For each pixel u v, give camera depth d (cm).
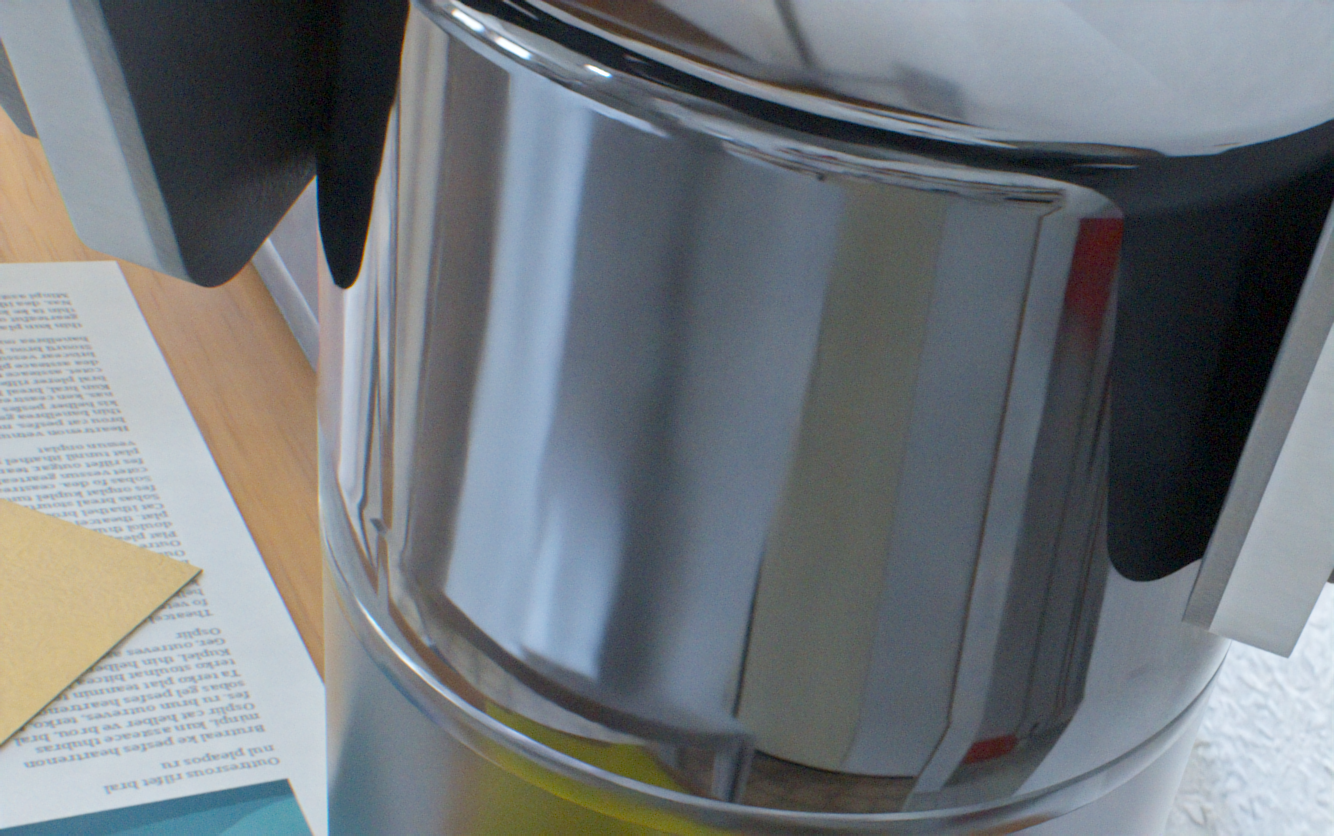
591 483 10.7
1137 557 11.8
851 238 9.6
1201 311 10.6
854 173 9.4
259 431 45.5
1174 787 14.9
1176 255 10.2
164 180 10.9
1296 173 10.5
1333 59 11.3
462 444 11.0
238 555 41.8
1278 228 10.6
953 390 10.3
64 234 49.4
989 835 12.8
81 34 10.0
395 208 10.5
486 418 10.8
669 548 10.8
